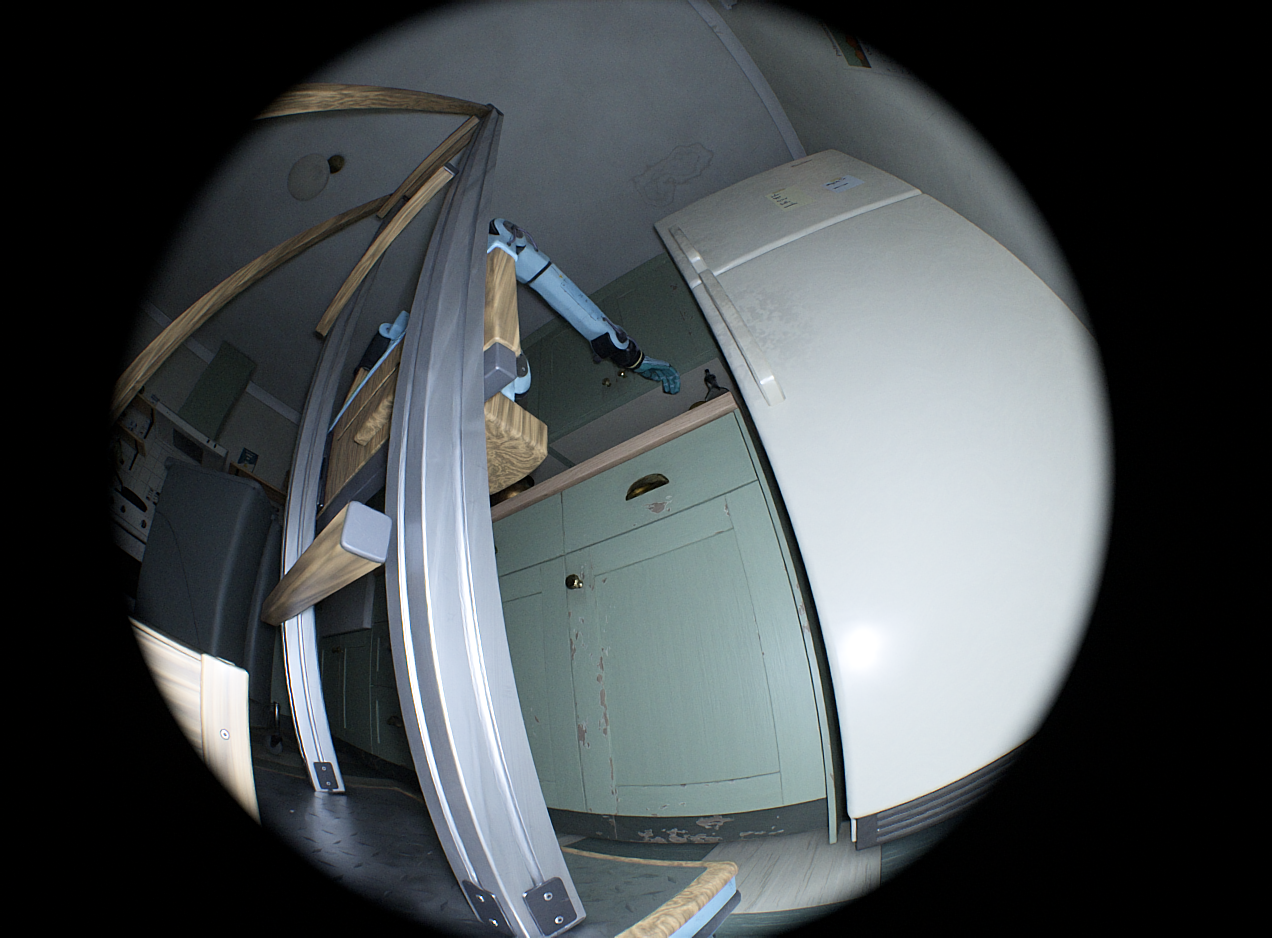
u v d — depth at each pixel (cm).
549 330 204.5
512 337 32.4
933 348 45.6
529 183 165.3
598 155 155.6
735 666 57.4
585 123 138.7
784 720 47.4
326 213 146.2
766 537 64.4
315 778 26.3
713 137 146.4
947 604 32.3
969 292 43.0
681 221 104.9
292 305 188.6
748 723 51.0
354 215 72.9
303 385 247.2
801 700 47.7
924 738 25.6
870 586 40.0
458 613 17.6
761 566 62.5
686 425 83.4
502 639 19.0
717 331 74.8
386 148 126.5
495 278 34.6
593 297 192.4
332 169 122.7
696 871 16.5
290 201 128.4
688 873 16.3
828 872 21.3
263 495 85.6
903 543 39.5
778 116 128.2
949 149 46.2
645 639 69.0
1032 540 26.4
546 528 95.6
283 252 51.4
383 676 109.4
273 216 130.6
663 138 148.1
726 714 53.8
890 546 40.5
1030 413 31.1
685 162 160.5
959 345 42.5
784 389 60.2
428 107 45.9
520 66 104.1
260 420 234.9
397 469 21.5
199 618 52.7
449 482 20.8
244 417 219.8
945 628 31.1
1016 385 33.7
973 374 39.7
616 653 70.7
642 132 144.9
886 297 54.3
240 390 205.1
